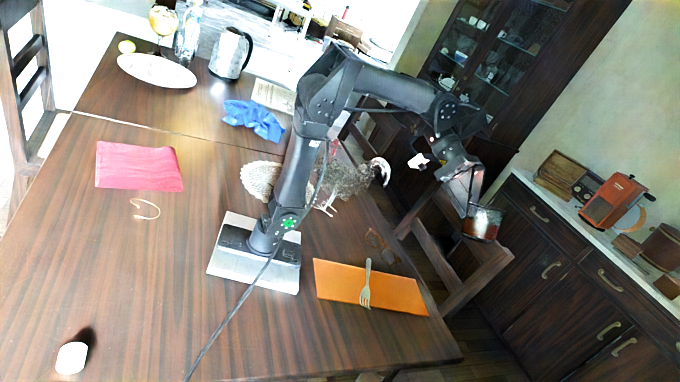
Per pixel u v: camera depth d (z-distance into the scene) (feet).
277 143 4.264
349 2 25.792
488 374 6.217
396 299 2.930
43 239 2.084
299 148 2.157
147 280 2.151
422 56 11.568
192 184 3.025
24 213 2.165
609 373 4.887
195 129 3.745
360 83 2.005
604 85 6.985
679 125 5.896
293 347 2.202
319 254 2.990
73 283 1.954
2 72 3.248
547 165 6.603
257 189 3.356
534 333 5.842
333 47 2.029
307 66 17.630
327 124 2.046
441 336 2.818
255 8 23.004
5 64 3.219
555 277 5.699
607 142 6.780
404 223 4.457
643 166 6.232
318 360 2.202
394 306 2.857
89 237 2.219
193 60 5.243
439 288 7.612
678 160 5.836
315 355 2.221
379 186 10.319
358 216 3.719
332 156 3.396
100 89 3.597
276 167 3.806
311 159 2.232
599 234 5.509
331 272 2.864
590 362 5.099
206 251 2.515
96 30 5.617
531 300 5.971
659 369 4.451
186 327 2.022
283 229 2.470
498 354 6.733
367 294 2.807
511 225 6.503
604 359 4.961
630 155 6.425
